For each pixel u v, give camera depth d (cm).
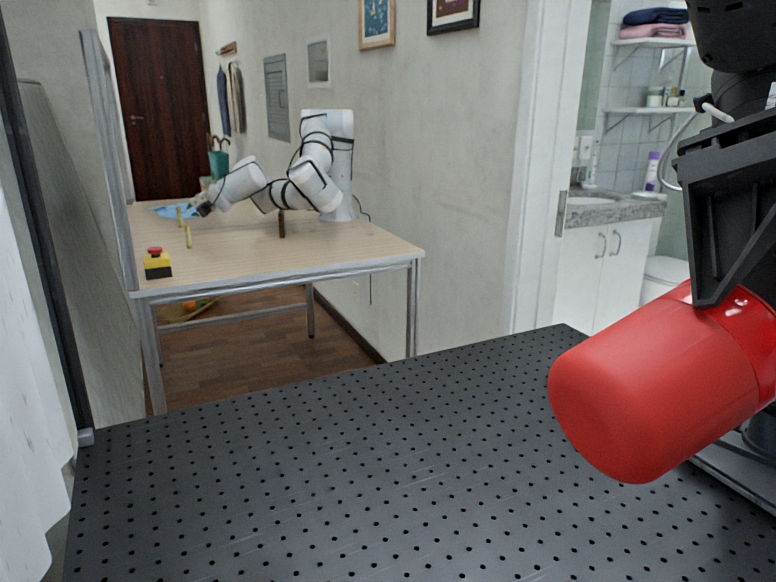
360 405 82.4
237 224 205.0
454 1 167.1
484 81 160.9
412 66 199.0
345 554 55.7
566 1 136.0
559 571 53.8
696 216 30.7
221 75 540.5
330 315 335.6
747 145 28.9
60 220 175.0
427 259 210.6
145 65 634.8
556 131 147.0
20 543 49.6
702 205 31.6
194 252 168.9
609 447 28.0
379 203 245.0
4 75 58.1
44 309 122.1
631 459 27.0
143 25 621.2
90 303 180.0
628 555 55.7
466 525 59.5
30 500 51.3
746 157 28.6
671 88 279.5
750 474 63.7
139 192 675.5
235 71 475.4
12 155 60.3
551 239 158.5
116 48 616.7
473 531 58.7
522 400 83.8
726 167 29.2
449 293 198.8
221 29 537.4
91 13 274.3
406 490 64.7
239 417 79.2
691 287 29.2
